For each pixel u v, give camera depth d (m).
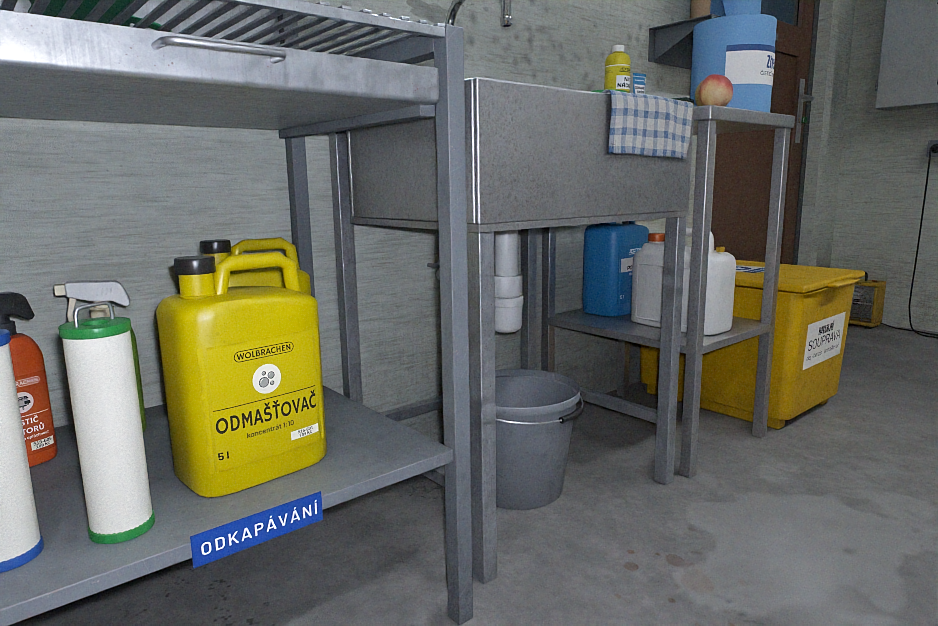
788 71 2.771
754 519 1.307
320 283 1.375
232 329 0.785
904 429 1.765
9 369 0.655
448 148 0.861
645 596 1.069
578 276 1.932
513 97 0.988
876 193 2.988
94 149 1.069
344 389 1.415
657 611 1.031
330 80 0.742
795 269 1.932
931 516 1.309
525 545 1.225
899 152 2.895
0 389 0.642
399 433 1.012
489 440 1.065
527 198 1.038
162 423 1.070
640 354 2.080
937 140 2.748
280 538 1.262
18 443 0.665
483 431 1.053
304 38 0.880
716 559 1.171
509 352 1.784
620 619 1.013
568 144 1.083
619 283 1.747
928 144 2.774
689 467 1.488
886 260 2.994
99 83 0.651
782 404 1.737
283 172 1.287
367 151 1.197
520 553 1.199
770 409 1.763
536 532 1.270
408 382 1.568
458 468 0.954
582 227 1.912
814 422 1.825
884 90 2.771
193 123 1.063
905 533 1.247
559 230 1.848
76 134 1.050
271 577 1.136
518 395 1.545
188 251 1.190
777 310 1.699
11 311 0.880
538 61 1.701
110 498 0.701
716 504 1.370
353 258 1.356
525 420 1.289
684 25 1.924
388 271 1.484
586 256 1.790
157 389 1.188
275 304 0.822
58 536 0.725
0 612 0.600
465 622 1.012
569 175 1.096
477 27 1.553
